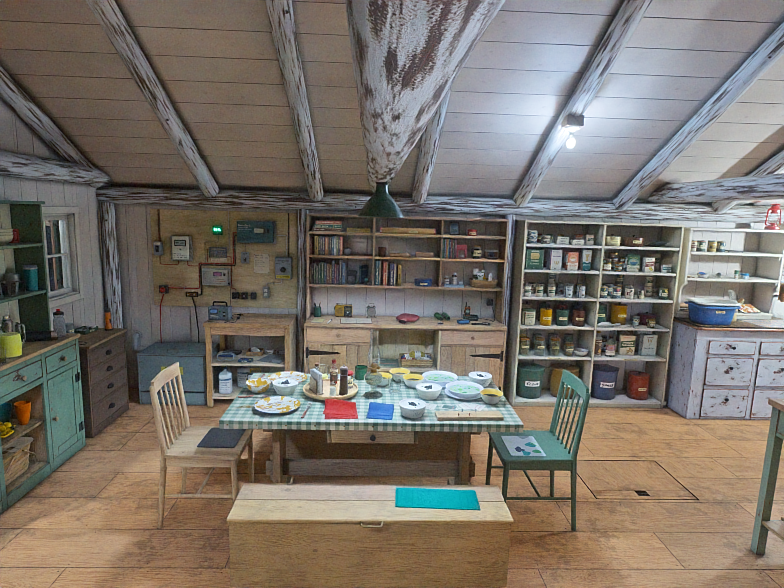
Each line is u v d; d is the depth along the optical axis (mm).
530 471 3773
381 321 4950
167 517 3089
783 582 2687
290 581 2413
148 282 5085
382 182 2868
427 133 3877
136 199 4827
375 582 2429
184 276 5067
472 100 3707
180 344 5087
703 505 3391
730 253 4895
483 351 4900
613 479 3695
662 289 4962
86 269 4672
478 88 3587
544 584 2621
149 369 4776
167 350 4785
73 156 4243
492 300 5179
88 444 3990
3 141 3589
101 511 3130
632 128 3997
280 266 4999
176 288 5084
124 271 5058
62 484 3415
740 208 5051
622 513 3272
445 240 4907
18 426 3368
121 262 5043
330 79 3518
